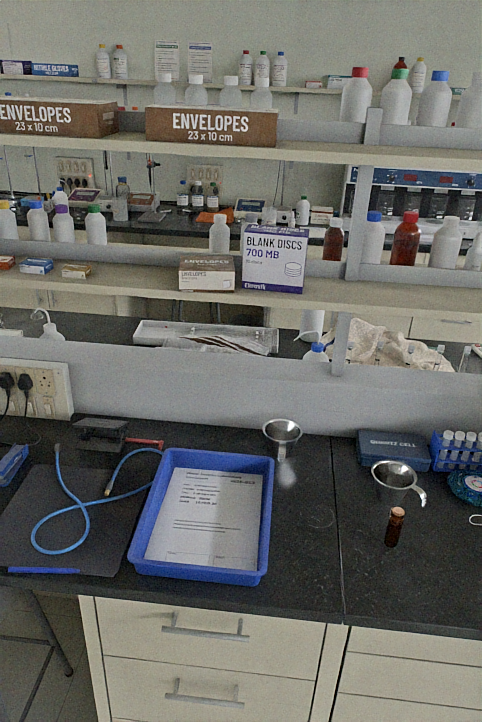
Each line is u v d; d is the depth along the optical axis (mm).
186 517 1150
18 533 1096
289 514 1177
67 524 1122
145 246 1447
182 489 1225
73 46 3240
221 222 1306
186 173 3529
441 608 984
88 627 1107
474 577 1048
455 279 1255
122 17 3142
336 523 1160
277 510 1186
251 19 3083
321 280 1266
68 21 3180
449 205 3183
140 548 1049
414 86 3033
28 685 1678
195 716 1227
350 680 1104
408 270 1256
